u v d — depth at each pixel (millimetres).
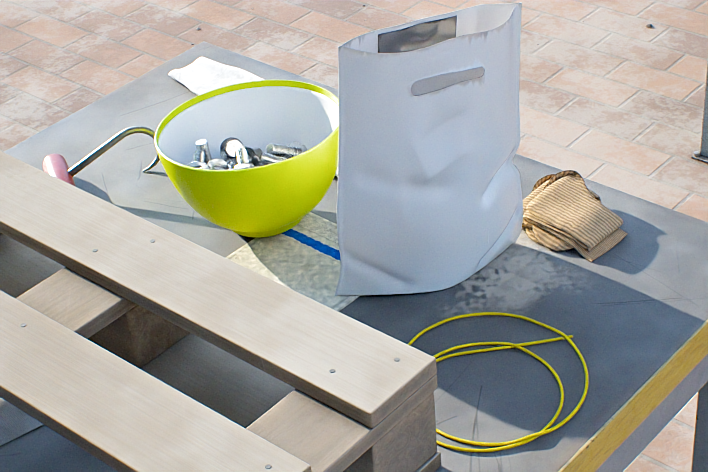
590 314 1658
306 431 1346
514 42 1601
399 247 1664
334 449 1324
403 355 1396
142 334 1585
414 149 1577
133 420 1346
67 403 1373
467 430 1513
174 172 1736
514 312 1671
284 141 1900
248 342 1430
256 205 1725
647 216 1811
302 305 1473
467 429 1514
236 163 1776
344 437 1336
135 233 1603
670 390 1609
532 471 1456
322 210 1875
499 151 1650
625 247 1760
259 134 1906
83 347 1442
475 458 1478
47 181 1708
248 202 1720
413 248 1666
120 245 1586
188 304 1488
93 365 1417
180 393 1373
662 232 1780
